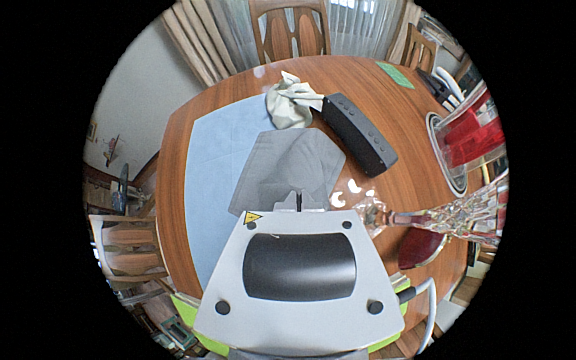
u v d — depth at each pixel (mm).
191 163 239
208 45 379
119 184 391
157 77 393
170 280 743
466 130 101
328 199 187
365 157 184
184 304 117
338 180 208
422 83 290
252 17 218
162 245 193
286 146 226
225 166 229
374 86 266
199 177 228
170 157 255
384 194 196
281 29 322
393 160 148
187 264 182
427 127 222
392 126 229
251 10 178
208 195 217
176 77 550
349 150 217
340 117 184
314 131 191
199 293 162
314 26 317
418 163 204
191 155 245
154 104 597
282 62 315
